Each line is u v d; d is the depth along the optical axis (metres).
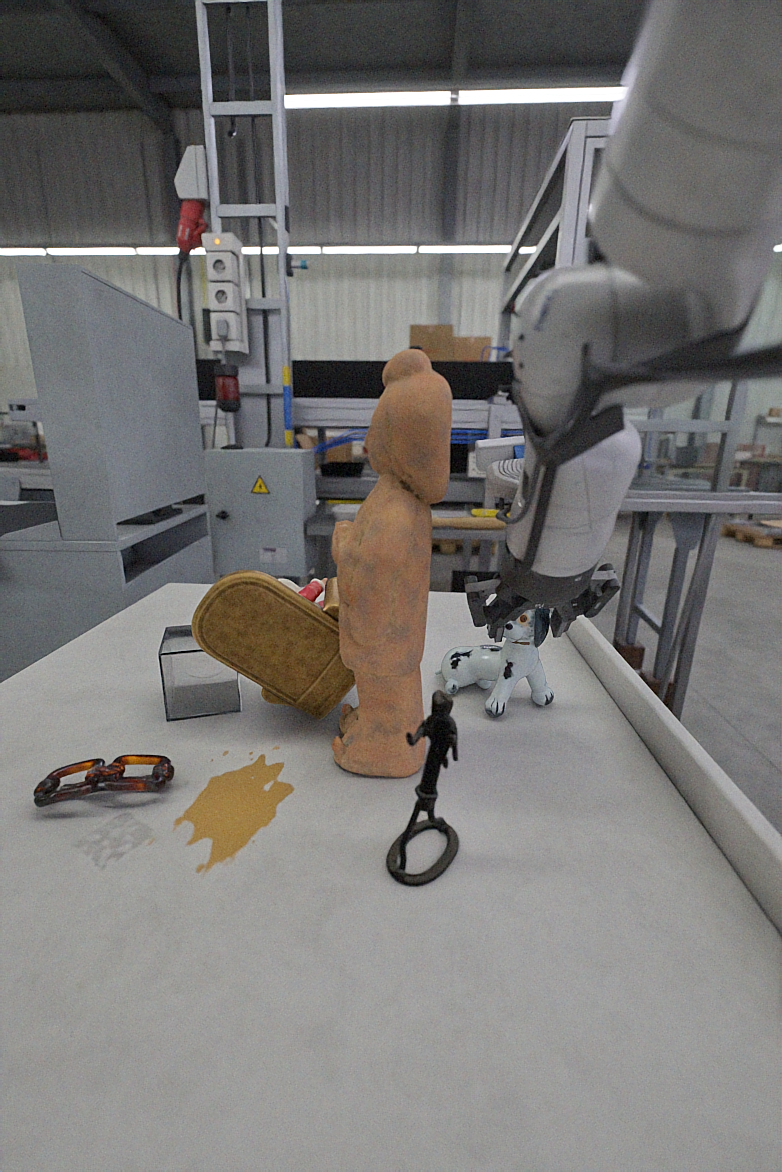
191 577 1.381
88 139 9.357
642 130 0.155
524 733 0.521
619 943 0.307
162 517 1.218
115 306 0.975
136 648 0.707
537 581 0.401
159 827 0.391
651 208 0.168
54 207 9.712
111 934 0.308
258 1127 0.224
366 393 2.030
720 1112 0.231
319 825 0.395
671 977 0.288
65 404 0.918
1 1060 0.246
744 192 0.153
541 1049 0.254
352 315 9.938
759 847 0.339
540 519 0.307
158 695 0.583
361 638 0.403
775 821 1.722
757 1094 0.237
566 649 0.726
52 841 0.376
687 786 0.429
